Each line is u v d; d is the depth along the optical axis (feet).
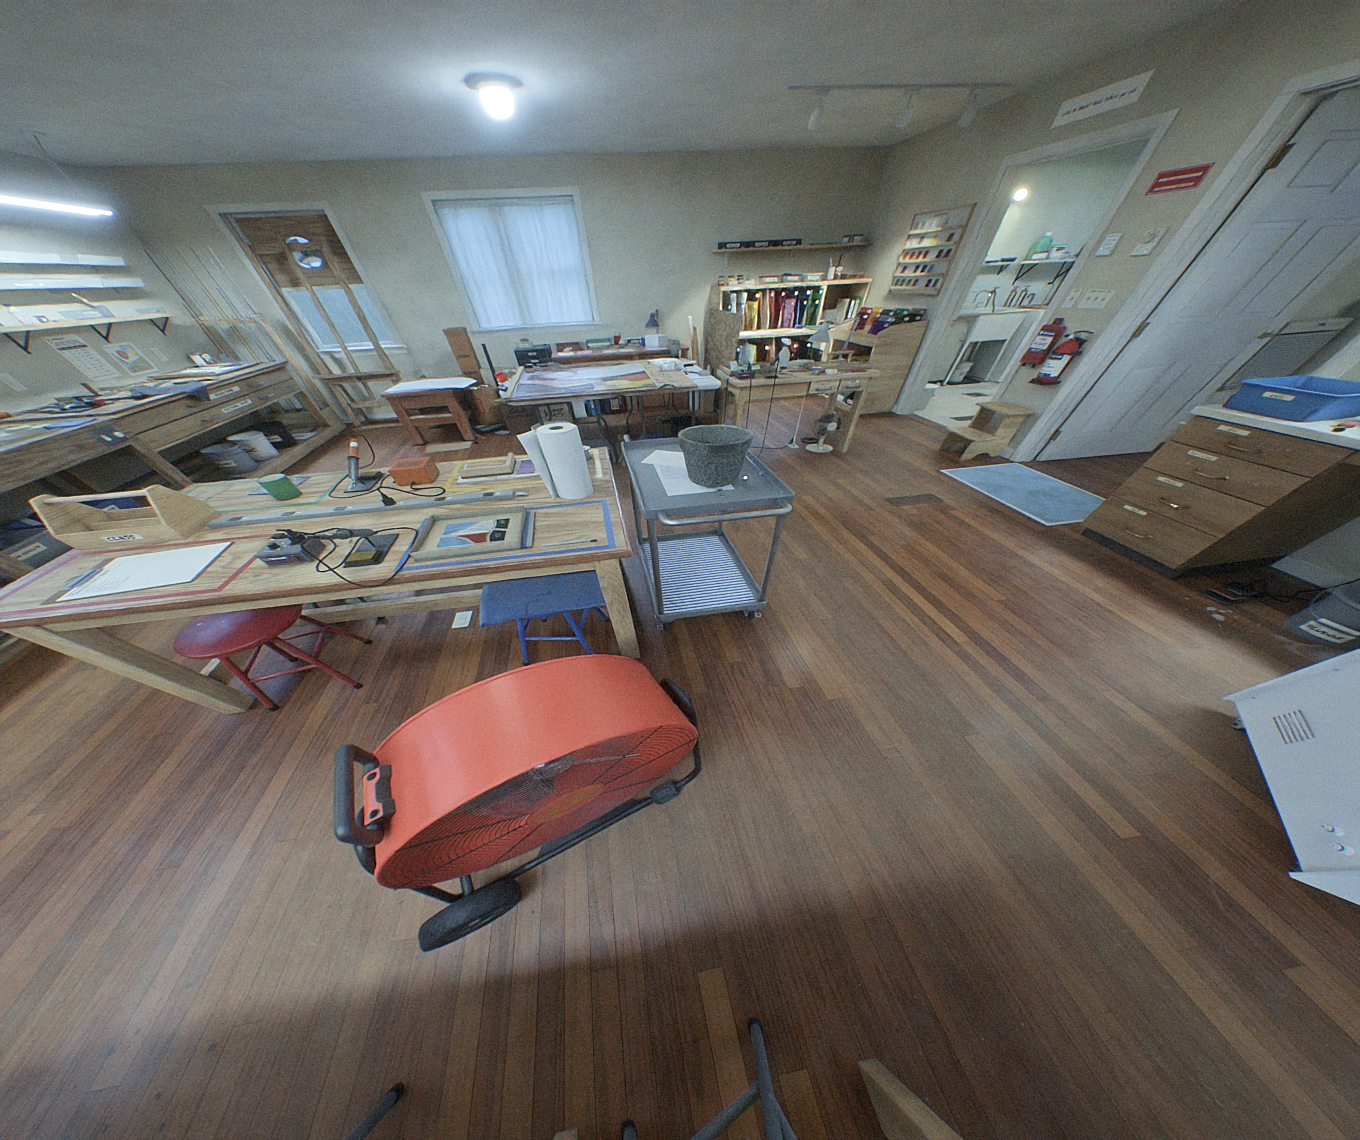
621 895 3.276
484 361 14.379
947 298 10.696
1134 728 4.232
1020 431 9.583
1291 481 4.683
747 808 3.764
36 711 5.016
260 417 13.196
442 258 12.022
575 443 3.852
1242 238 6.452
